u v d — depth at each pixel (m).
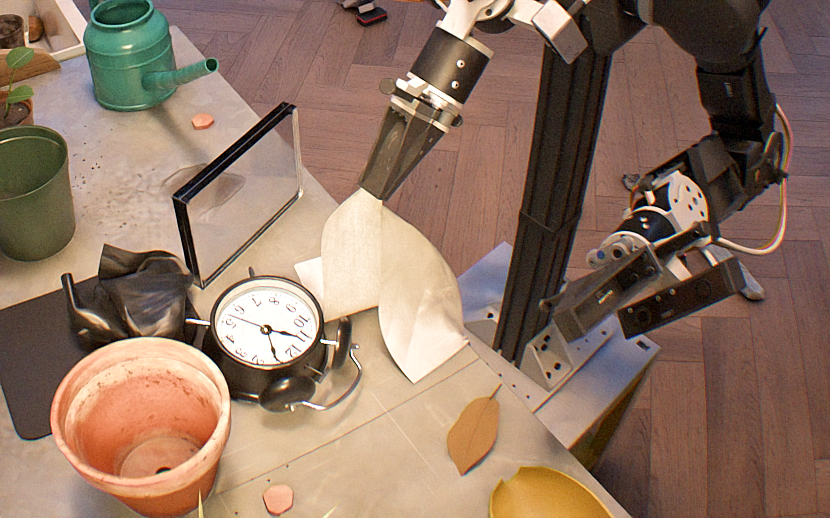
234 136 0.993
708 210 0.584
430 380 0.628
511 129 2.248
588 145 0.846
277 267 0.785
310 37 2.887
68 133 1.043
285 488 0.547
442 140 2.260
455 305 0.718
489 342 1.077
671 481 1.150
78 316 0.690
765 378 1.277
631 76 2.363
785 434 1.134
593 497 0.447
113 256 0.746
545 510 0.479
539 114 0.852
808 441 1.092
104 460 0.560
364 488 0.542
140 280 0.711
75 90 1.135
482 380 0.615
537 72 2.479
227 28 3.026
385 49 2.744
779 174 0.661
